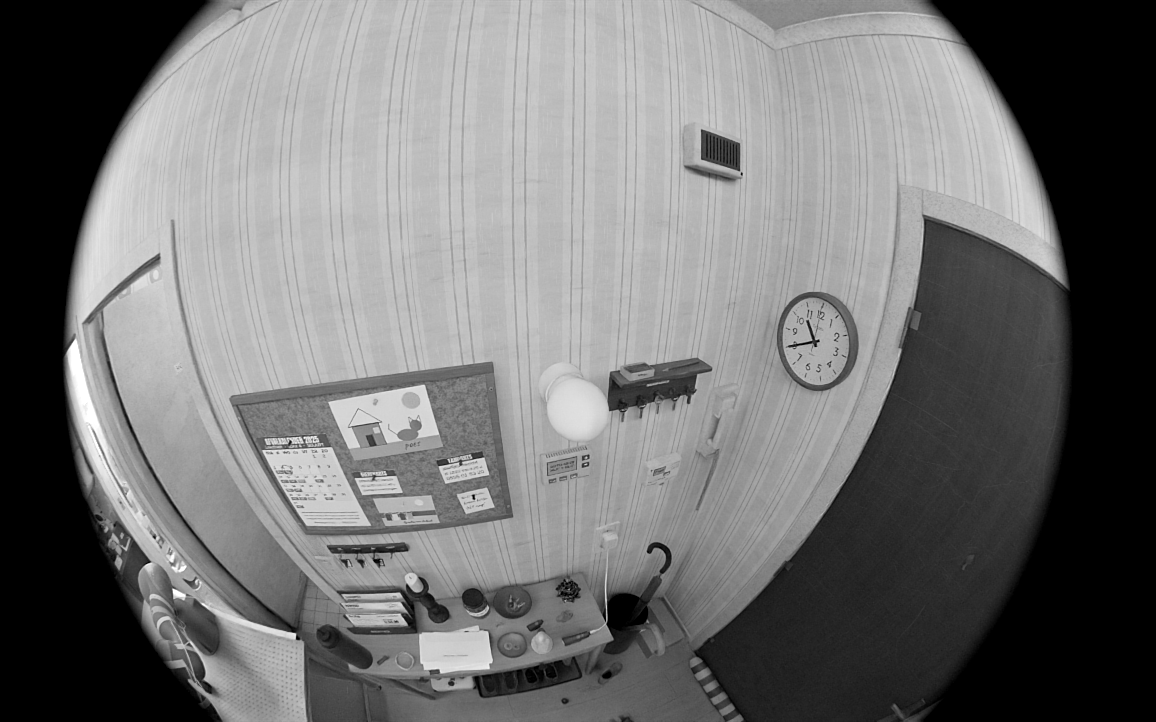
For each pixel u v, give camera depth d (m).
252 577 0.770
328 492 0.558
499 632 0.750
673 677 1.008
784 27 0.362
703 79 0.476
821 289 0.616
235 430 0.429
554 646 0.716
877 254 0.442
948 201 0.217
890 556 0.371
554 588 0.925
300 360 0.454
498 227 0.499
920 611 0.201
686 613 1.251
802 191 0.597
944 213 0.238
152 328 0.434
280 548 1.139
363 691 0.645
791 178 0.617
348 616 0.614
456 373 0.557
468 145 0.426
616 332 0.653
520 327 0.582
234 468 0.439
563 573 0.983
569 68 0.410
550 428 0.695
